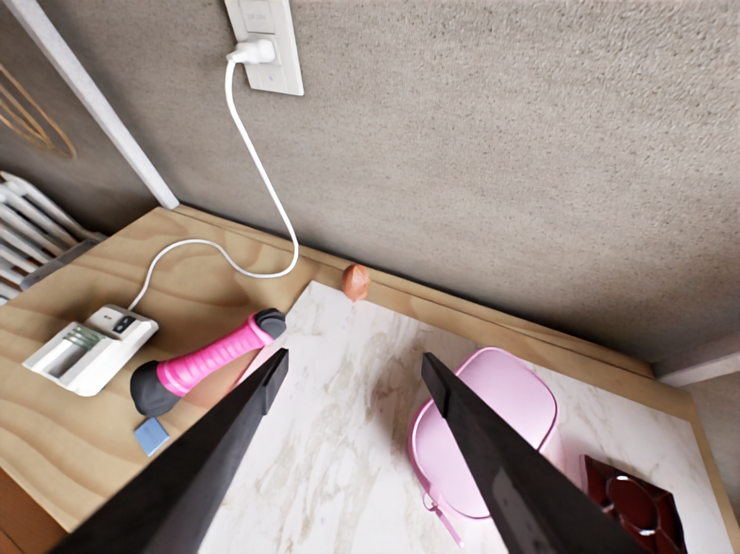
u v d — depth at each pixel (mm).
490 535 224
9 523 722
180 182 520
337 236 436
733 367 256
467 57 200
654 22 154
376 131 274
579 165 222
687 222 220
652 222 230
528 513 52
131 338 318
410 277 436
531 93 200
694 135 181
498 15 178
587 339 370
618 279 283
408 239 372
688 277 252
